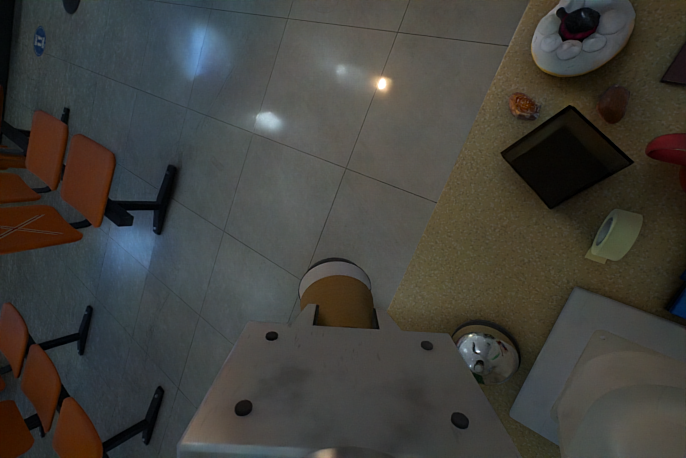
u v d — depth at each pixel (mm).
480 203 414
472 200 418
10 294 3561
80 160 1649
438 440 103
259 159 1609
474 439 104
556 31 332
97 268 2524
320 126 1419
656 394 268
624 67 340
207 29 1786
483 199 412
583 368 343
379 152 1280
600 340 340
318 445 98
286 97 1512
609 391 283
